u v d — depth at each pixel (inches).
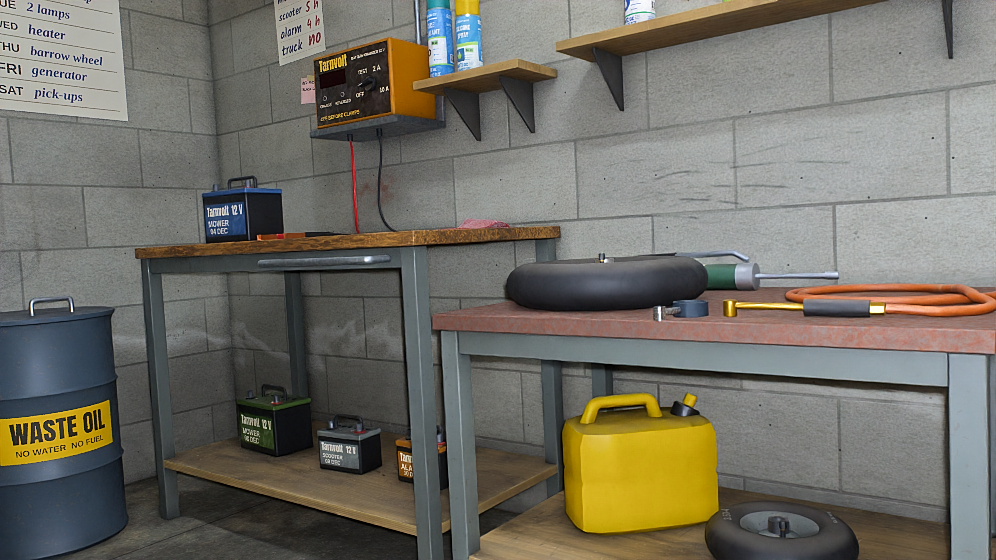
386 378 93.65
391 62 78.77
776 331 40.23
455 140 83.99
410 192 88.74
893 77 57.48
